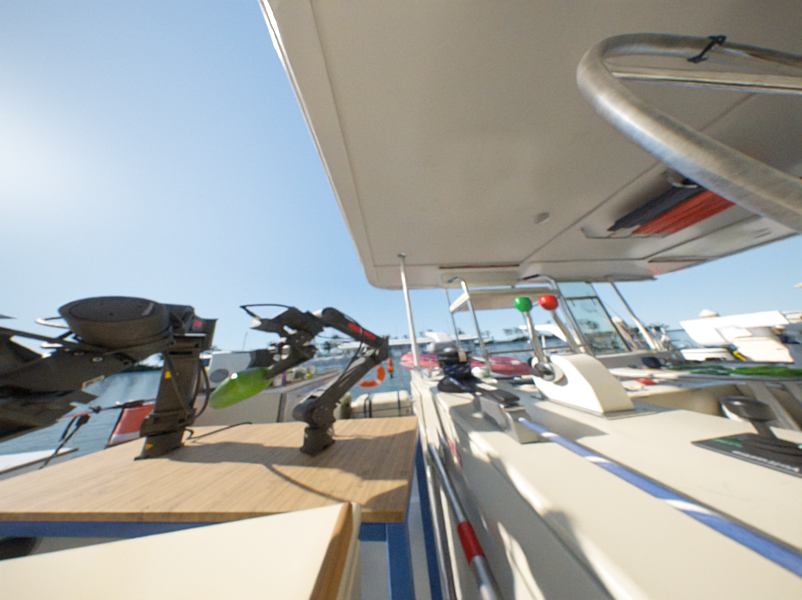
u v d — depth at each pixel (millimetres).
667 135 168
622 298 2338
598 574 95
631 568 90
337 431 462
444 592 589
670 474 148
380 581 631
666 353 2011
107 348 199
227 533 175
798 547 93
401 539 205
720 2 467
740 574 85
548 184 966
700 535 102
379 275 1898
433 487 475
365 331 582
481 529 251
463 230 1286
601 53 256
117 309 191
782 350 2073
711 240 1729
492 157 805
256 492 264
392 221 1142
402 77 550
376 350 590
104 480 327
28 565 160
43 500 285
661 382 1659
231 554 155
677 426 221
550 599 132
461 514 267
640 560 93
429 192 956
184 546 166
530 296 1045
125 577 144
